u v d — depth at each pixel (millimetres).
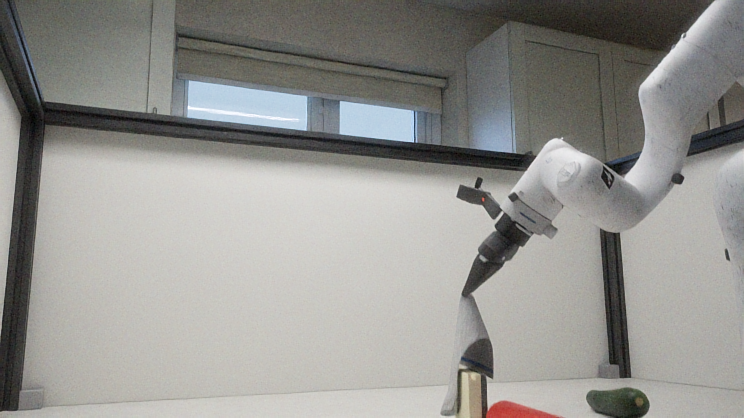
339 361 1506
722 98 3047
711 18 772
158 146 1428
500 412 834
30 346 1270
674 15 2818
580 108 2494
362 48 2524
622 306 1806
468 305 969
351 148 1564
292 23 2422
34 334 1276
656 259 1720
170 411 1177
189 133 1419
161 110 1852
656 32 2984
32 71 1123
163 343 1364
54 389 1274
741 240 560
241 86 2402
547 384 1607
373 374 1532
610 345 1804
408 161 1665
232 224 1462
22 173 1279
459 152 1684
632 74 2646
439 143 2757
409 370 1570
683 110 783
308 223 1532
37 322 1282
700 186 1605
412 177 1662
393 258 1603
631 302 1793
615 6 2730
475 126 2598
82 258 1332
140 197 1395
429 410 1166
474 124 2607
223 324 1418
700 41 772
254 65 2443
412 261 1622
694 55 774
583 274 1822
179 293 1393
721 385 1519
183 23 2256
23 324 1237
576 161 836
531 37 2446
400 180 1647
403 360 1568
